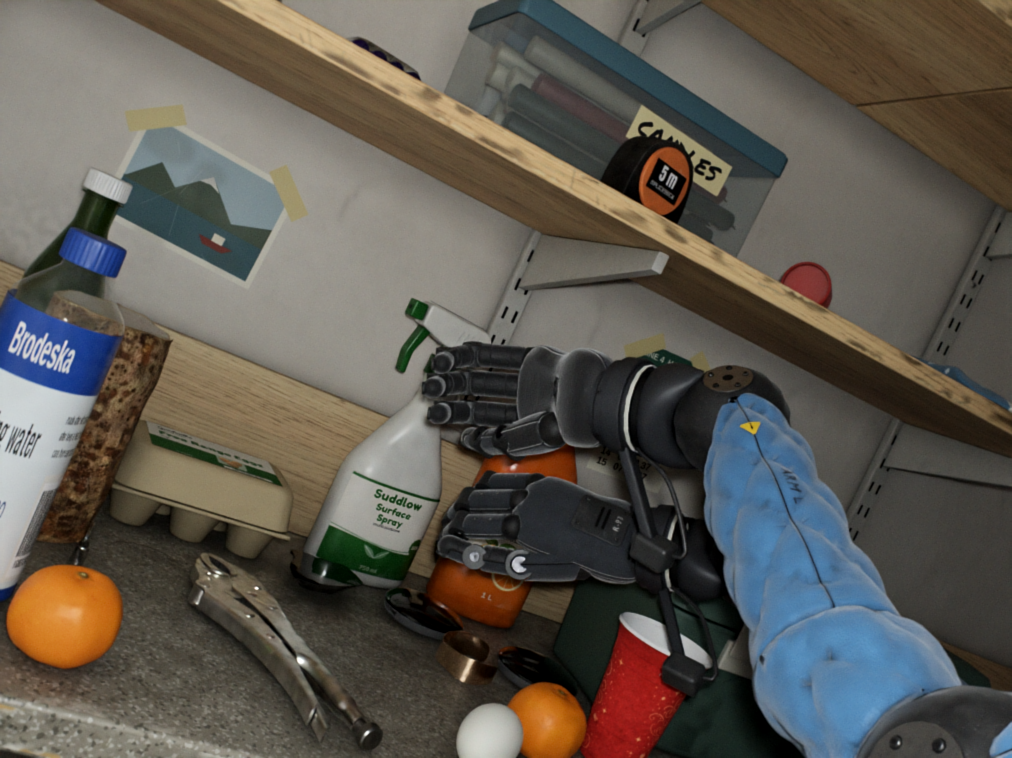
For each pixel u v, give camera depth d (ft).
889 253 3.743
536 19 2.534
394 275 3.134
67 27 2.689
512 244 3.241
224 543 2.769
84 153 2.769
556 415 2.164
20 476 1.716
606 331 3.422
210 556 2.452
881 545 4.041
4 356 1.678
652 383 1.965
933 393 2.706
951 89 3.014
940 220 3.788
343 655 2.373
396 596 2.815
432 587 3.119
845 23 2.906
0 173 2.711
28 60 2.675
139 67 2.768
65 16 2.682
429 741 2.127
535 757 2.224
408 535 2.988
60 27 2.683
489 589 3.096
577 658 2.996
